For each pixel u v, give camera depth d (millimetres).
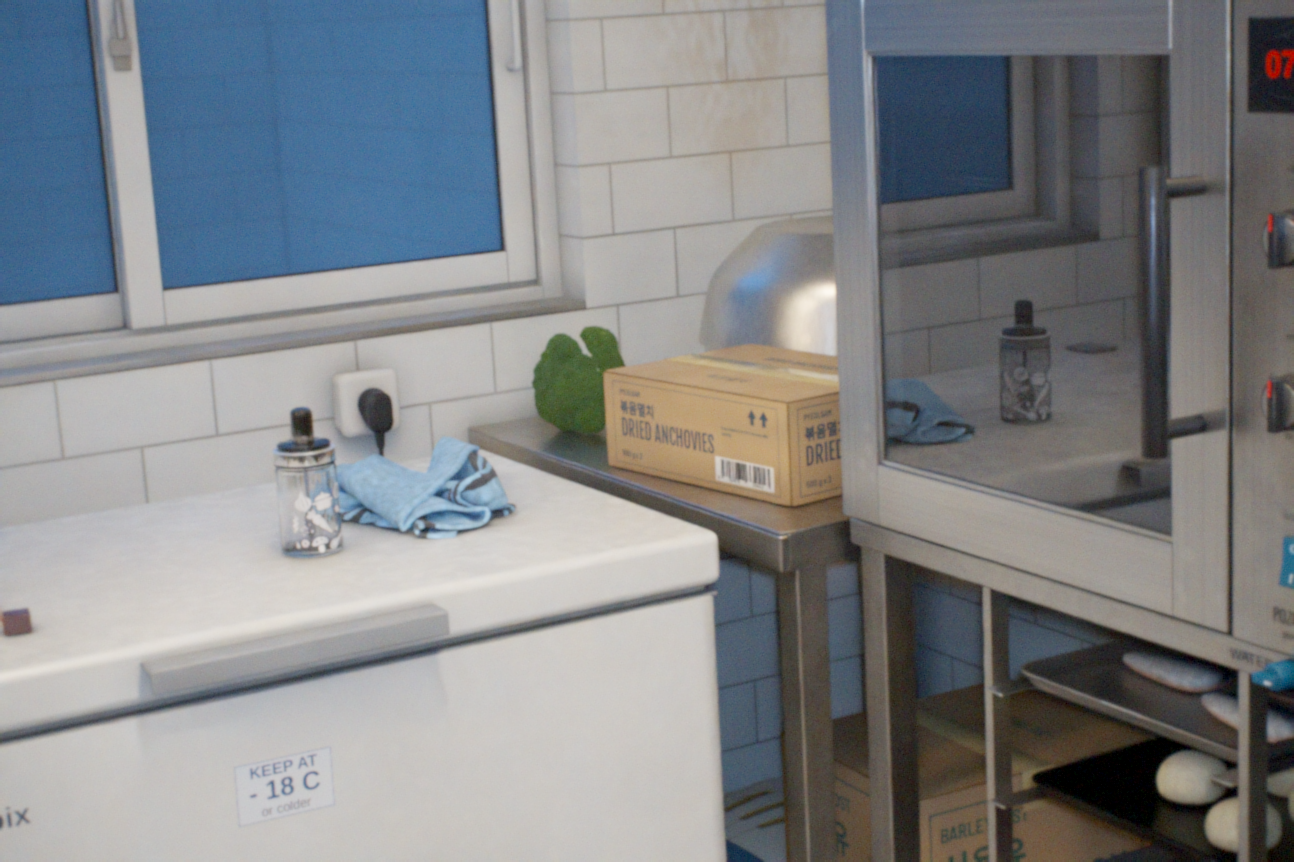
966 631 3262
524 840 2232
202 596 2144
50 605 2141
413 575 2180
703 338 2893
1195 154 1751
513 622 2184
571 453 2726
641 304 3047
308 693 2083
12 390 2617
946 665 3320
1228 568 1790
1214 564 1802
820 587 2319
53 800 1970
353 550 2295
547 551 2247
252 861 2080
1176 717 2052
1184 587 1837
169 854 2035
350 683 2104
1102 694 2128
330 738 2102
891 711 2297
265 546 2333
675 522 2341
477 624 2161
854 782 2607
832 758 2363
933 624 3334
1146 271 1734
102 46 2697
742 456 2430
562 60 2957
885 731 2304
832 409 2396
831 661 3313
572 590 2212
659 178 3031
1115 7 1807
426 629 2095
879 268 2168
